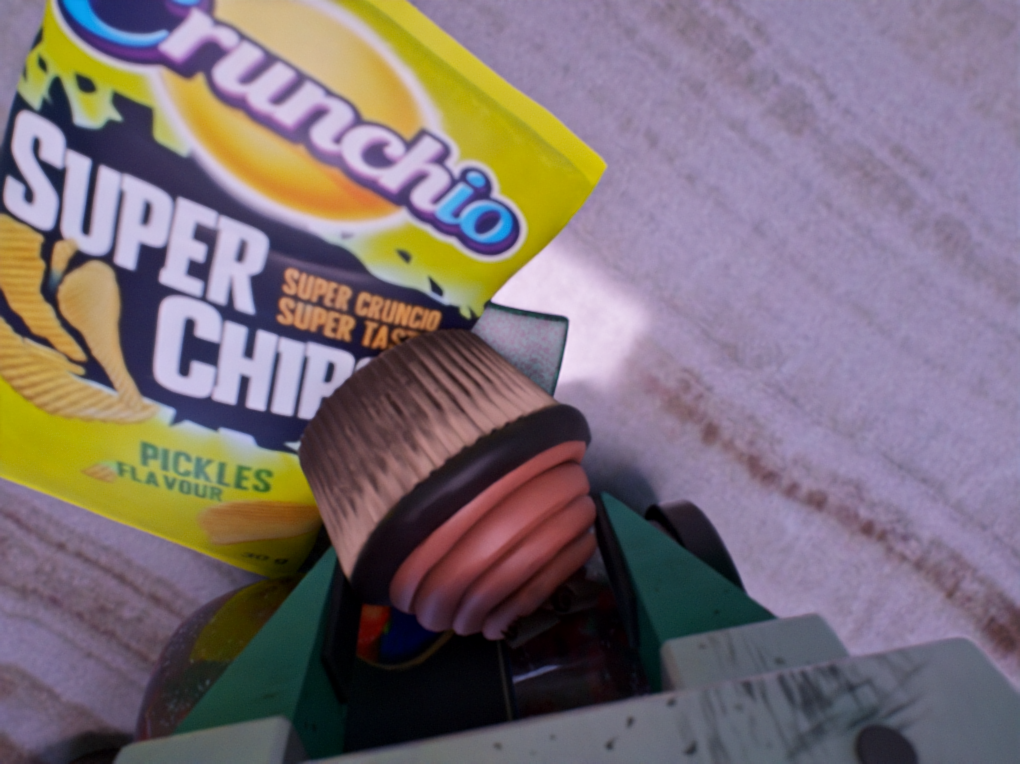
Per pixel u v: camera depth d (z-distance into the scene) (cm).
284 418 14.5
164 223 12.1
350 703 14.5
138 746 9.8
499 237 13.6
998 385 22.3
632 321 21.5
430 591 12.2
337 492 12.7
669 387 21.8
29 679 22.1
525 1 20.1
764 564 22.8
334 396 13.1
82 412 13.9
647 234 21.2
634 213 21.1
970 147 21.3
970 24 20.8
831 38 20.6
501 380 13.3
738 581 15.3
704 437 22.1
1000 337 22.1
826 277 21.6
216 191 11.9
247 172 11.9
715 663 9.6
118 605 21.9
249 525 16.9
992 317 22.0
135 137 11.5
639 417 21.9
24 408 14.1
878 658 7.9
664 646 10.1
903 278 21.7
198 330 13.0
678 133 20.8
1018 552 23.1
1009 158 21.4
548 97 20.5
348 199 12.4
